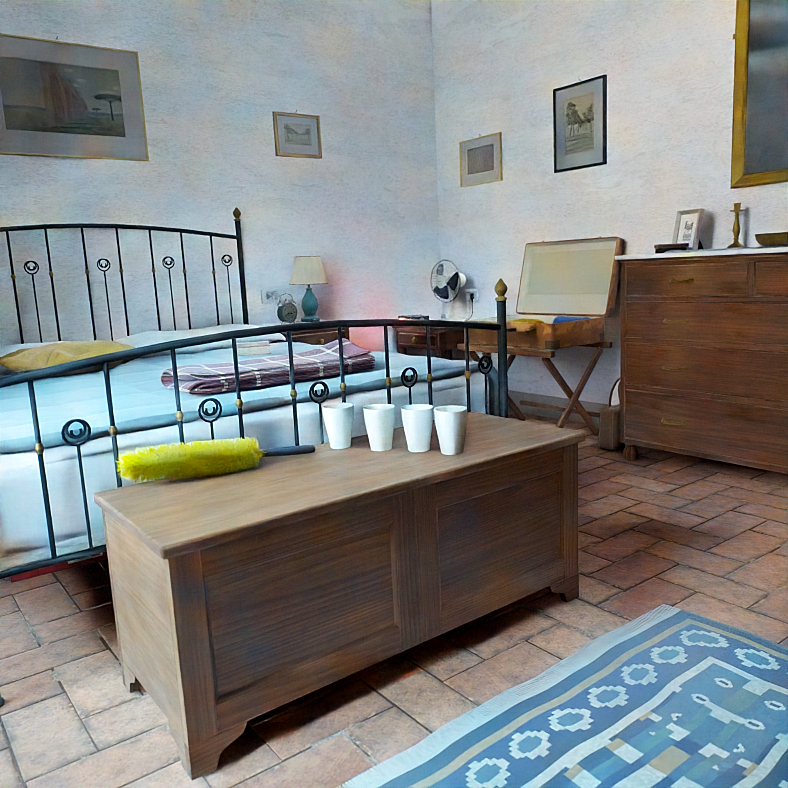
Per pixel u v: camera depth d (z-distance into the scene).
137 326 3.716
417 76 4.604
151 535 1.307
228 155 3.909
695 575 2.099
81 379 2.576
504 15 4.139
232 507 1.442
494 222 4.434
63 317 3.499
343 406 1.912
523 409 4.462
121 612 1.598
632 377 3.211
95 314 3.586
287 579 1.435
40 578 2.312
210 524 1.350
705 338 2.909
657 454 3.387
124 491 1.589
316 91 4.185
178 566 1.284
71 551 1.715
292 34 4.056
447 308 4.897
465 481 1.690
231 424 1.923
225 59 3.841
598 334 3.630
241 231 4.001
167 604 1.310
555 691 1.560
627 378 3.233
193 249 3.849
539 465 1.842
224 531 1.316
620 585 2.060
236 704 1.386
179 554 1.268
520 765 1.336
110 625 1.973
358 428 2.167
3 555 1.622
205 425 1.885
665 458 3.313
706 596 1.968
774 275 2.658
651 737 1.395
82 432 1.662
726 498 2.739
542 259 4.075
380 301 4.621
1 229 3.254
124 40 3.528
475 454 1.750
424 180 4.728
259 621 1.406
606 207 3.776
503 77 4.211
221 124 3.867
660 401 3.115
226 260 3.967
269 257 4.121
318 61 4.172
